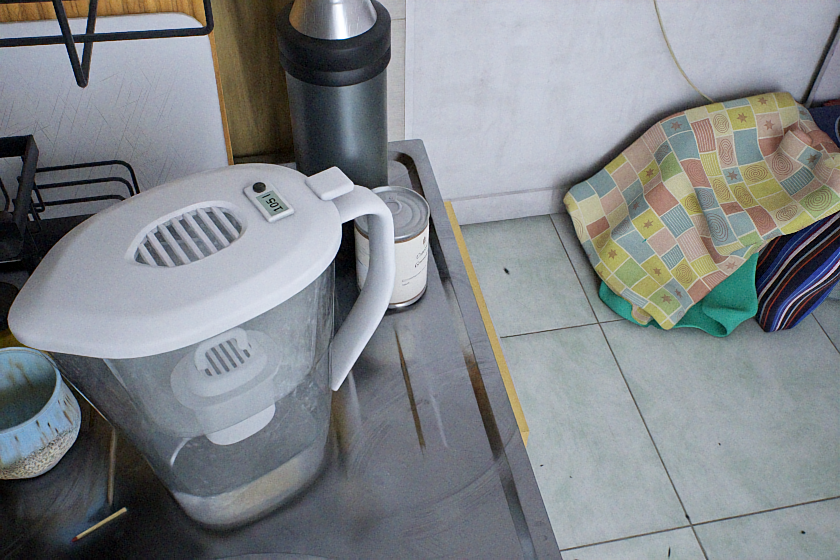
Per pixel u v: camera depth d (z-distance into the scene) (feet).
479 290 3.203
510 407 2.420
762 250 6.244
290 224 1.637
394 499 2.229
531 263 6.819
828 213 5.711
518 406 2.835
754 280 6.250
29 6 2.400
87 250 1.574
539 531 2.155
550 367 6.083
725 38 6.253
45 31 2.421
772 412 5.855
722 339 6.306
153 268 1.537
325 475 2.274
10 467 2.077
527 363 6.103
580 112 6.496
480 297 3.178
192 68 2.564
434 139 6.391
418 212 2.546
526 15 5.752
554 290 6.616
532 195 7.025
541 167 6.842
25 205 1.951
